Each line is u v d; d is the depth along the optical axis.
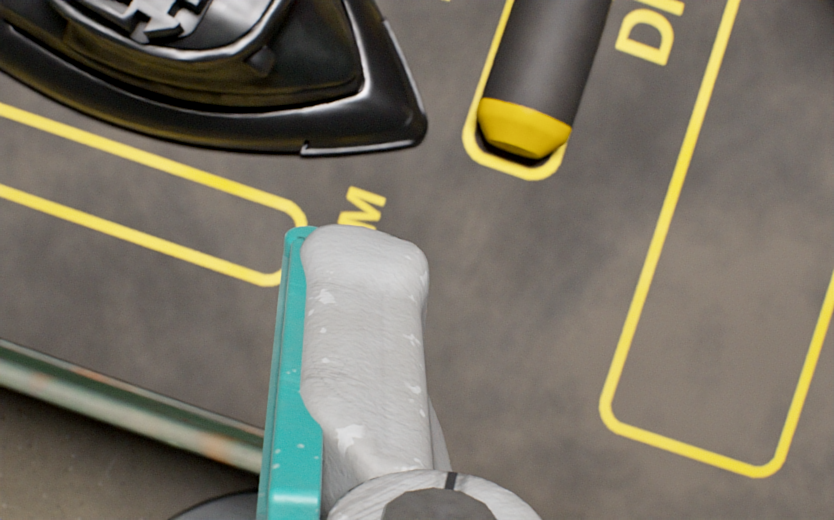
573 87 0.434
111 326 0.448
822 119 0.462
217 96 0.421
